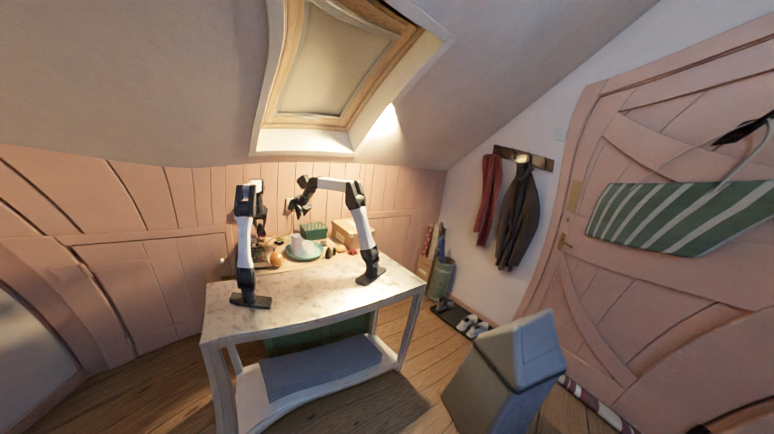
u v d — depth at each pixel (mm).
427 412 1075
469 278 2179
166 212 1002
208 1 541
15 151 817
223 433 706
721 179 940
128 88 669
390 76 1166
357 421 983
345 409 1045
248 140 1063
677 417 1111
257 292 875
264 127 1237
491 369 835
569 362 1331
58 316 990
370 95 1319
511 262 1665
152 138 809
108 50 606
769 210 891
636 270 1068
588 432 1123
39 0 559
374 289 1071
